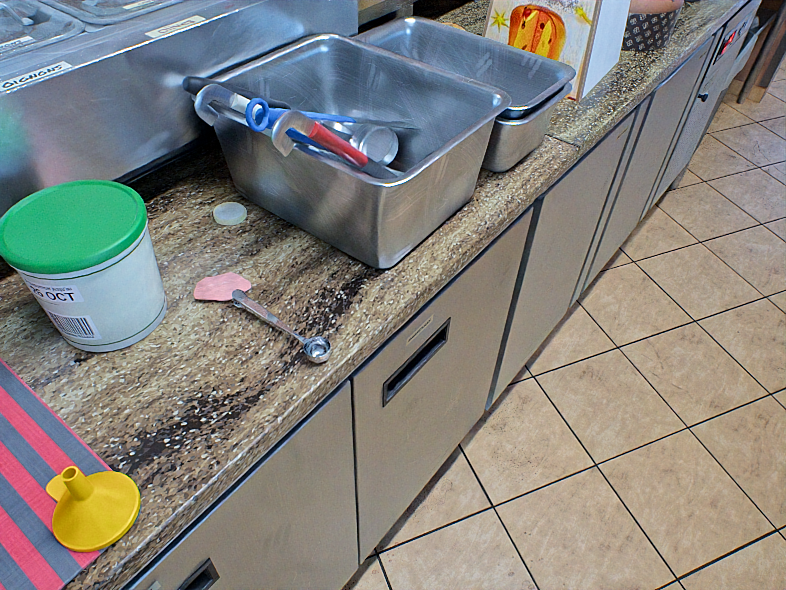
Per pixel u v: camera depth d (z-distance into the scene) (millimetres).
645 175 1643
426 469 1212
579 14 958
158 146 729
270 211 785
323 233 728
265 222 775
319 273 708
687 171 2487
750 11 1764
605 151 1168
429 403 1012
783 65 3267
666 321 1871
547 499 1439
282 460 663
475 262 868
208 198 809
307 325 648
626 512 1421
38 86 586
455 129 792
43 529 481
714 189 2402
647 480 1482
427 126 818
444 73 763
